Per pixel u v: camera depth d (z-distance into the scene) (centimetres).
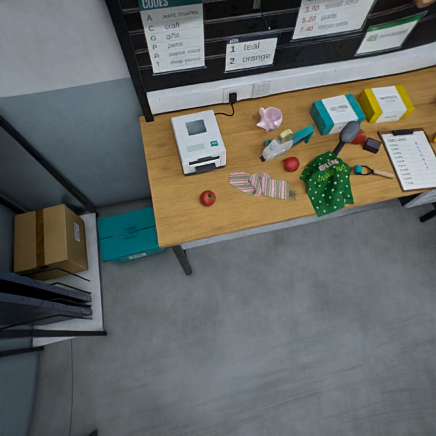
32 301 124.3
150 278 200.8
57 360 180.9
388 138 138.1
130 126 150.1
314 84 141.6
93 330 180.4
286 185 128.1
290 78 134.5
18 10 94.3
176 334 187.2
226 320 190.6
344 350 184.1
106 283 199.4
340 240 212.5
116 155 169.1
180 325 189.3
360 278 201.9
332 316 192.0
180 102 132.7
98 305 186.2
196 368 179.8
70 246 175.7
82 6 95.2
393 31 126.8
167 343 185.1
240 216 122.5
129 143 162.0
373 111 136.2
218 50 115.9
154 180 129.1
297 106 146.1
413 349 184.7
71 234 181.3
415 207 223.3
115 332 187.5
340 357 182.5
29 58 106.8
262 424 168.7
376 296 197.2
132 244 186.6
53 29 99.7
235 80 131.9
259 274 202.3
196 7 98.5
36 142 145.4
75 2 94.0
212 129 123.7
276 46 120.1
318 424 169.0
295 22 111.9
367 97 139.1
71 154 159.7
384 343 185.8
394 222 218.3
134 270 202.9
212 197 119.5
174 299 195.5
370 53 134.8
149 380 177.0
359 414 171.3
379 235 214.2
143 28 101.1
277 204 124.8
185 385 176.2
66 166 168.2
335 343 185.7
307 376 178.4
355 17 115.9
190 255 207.2
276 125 134.7
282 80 134.5
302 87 141.7
